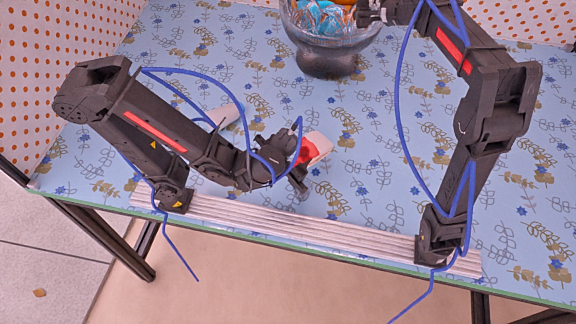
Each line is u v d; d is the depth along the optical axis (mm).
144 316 1637
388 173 982
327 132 1052
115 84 567
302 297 1678
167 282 1713
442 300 1673
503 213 922
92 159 1004
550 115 1083
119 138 669
